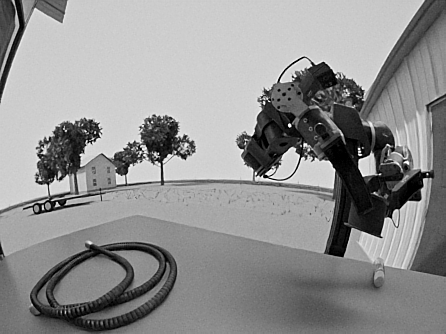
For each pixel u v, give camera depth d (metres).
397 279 0.113
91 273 0.266
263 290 0.228
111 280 0.253
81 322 0.133
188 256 0.353
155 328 0.163
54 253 0.328
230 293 0.228
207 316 0.185
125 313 0.182
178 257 0.348
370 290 0.146
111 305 0.188
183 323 0.173
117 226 0.585
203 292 0.234
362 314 0.111
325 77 0.088
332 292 0.186
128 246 0.379
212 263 0.321
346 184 0.109
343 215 0.316
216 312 0.191
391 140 0.114
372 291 0.140
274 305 0.192
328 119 0.119
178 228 0.553
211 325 0.170
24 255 0.281
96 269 0.282
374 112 0.672
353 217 0.118
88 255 0.320
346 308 0.141
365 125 0.173
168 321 0.176
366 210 0.092
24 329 0.079
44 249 0.343
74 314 0.129
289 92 0.139
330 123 0.117
